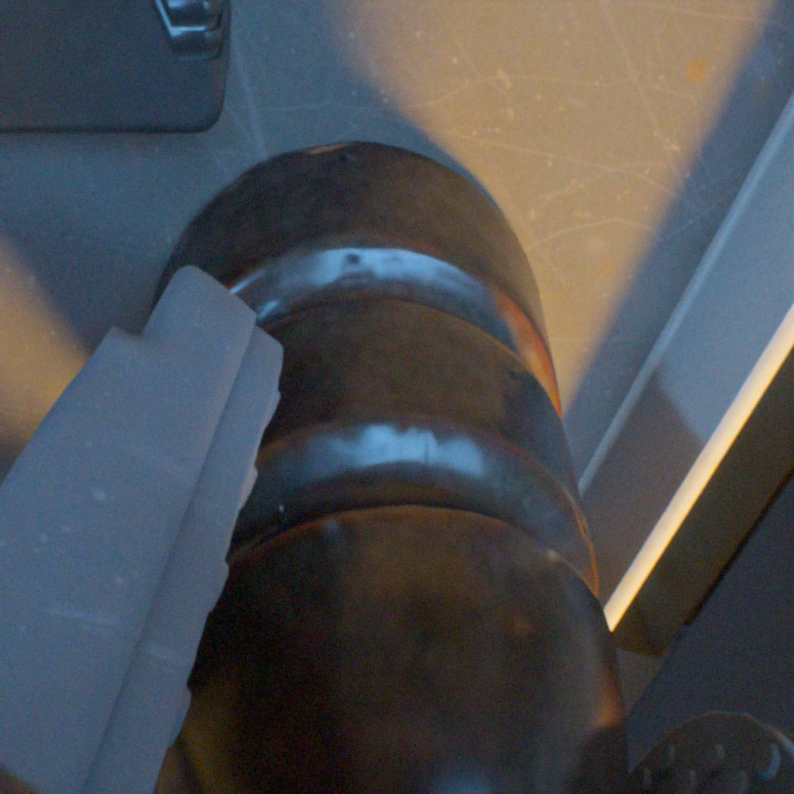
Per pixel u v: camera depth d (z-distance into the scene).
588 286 0.143
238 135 0.125
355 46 0.120
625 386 0.154
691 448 0.139
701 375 0.140
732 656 0.352
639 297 0.145
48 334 0.137
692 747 0.093
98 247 0.130
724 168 0.135
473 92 0.125
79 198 0.126
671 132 0.131
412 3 0.118
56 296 0.134
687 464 0.139
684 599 0.940
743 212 0.139
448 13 0.119
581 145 0.131
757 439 0.888
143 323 0.137
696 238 0.141
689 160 0.134
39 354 0.138
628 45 0.124
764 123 0.132
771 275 0.130
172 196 0.128
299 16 0.117
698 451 0.137
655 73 0.127
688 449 0.140
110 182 0.126
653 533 0.144
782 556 0.339
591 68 0.125
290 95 0.123
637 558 0.146
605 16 0.122
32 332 0.136
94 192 0.126
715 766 0.088
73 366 0.140
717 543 0.911
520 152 0.130
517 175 0.132
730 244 0.141
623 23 0.123
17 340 0.136
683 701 0.373
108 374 0.055
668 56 0.126
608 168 0.133
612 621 0.152
